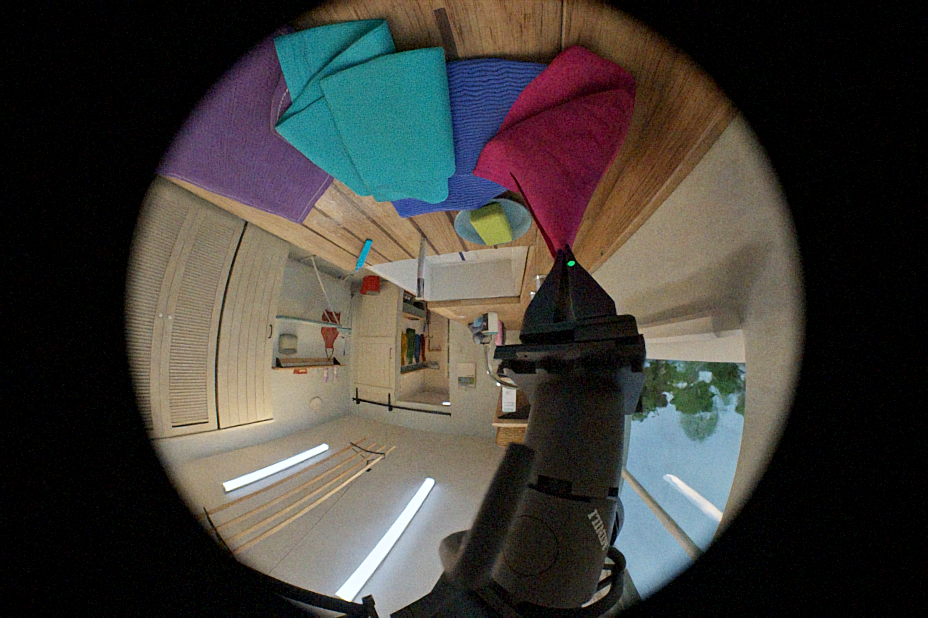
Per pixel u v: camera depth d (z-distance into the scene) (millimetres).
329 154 133
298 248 1854
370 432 2358
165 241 503
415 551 681
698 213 96
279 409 1743
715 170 66
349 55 61
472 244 384
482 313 1190
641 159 131
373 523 853
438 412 2581
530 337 102
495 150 151
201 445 756
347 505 966
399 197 221
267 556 337
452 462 1778
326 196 218
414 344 4481
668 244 142
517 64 80
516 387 593
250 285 1269
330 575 396
